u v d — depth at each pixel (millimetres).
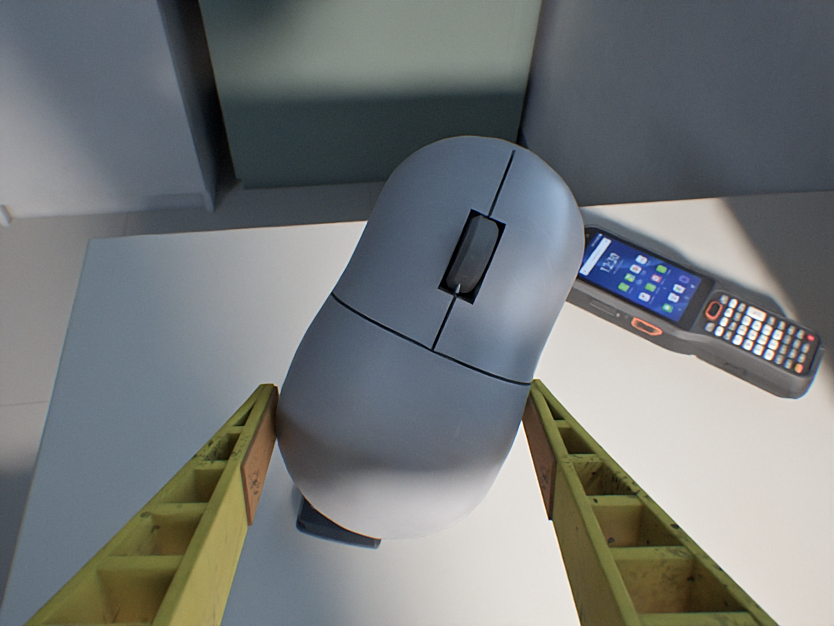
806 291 563
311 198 1736
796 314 547
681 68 957
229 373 493
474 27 1451
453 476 167
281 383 489
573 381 499
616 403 488
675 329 491
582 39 1305
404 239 164
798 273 576
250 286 547
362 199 1740
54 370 1381
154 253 567
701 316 500
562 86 1433
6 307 1480
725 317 500
